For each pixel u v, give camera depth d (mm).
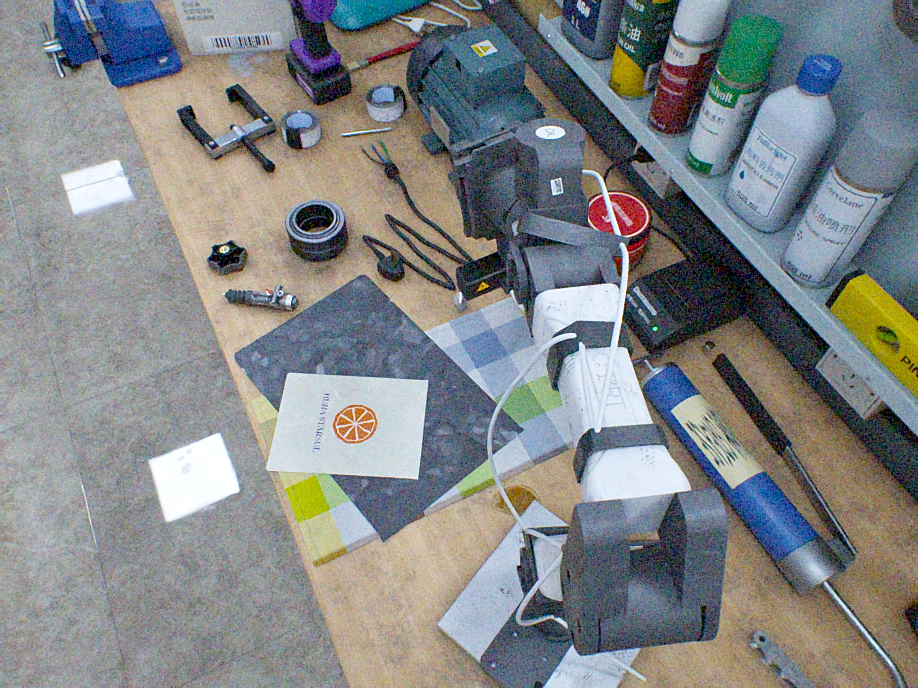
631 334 1102
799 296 866
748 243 910
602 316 567
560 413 1029
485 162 713
